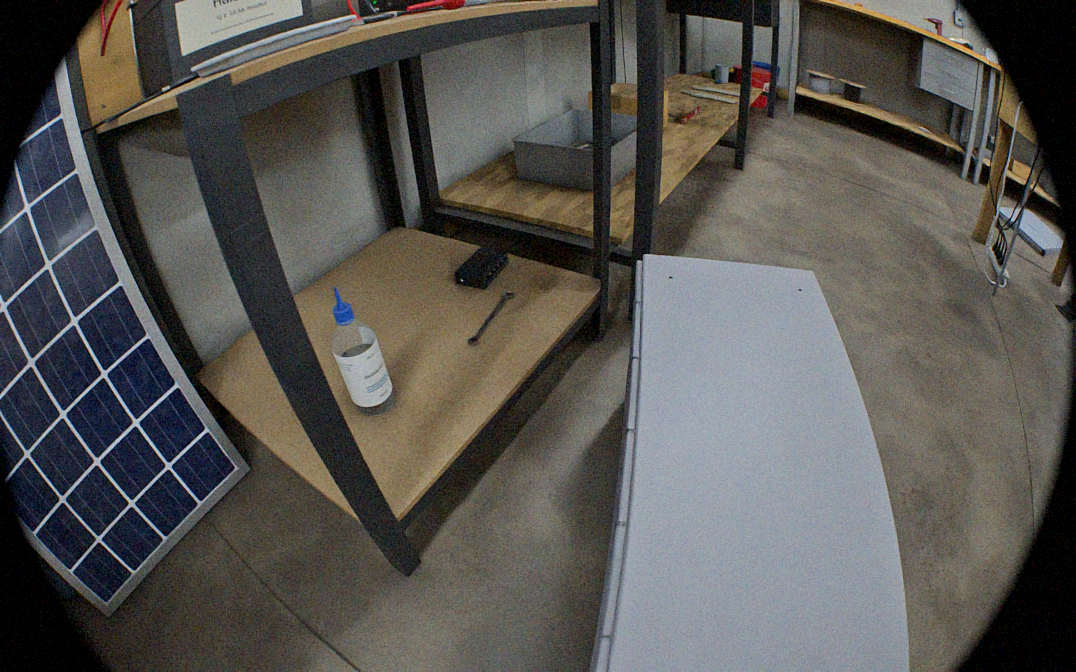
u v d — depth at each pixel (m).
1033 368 0.852
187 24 0.397
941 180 1.977
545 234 1.129
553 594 0.658
